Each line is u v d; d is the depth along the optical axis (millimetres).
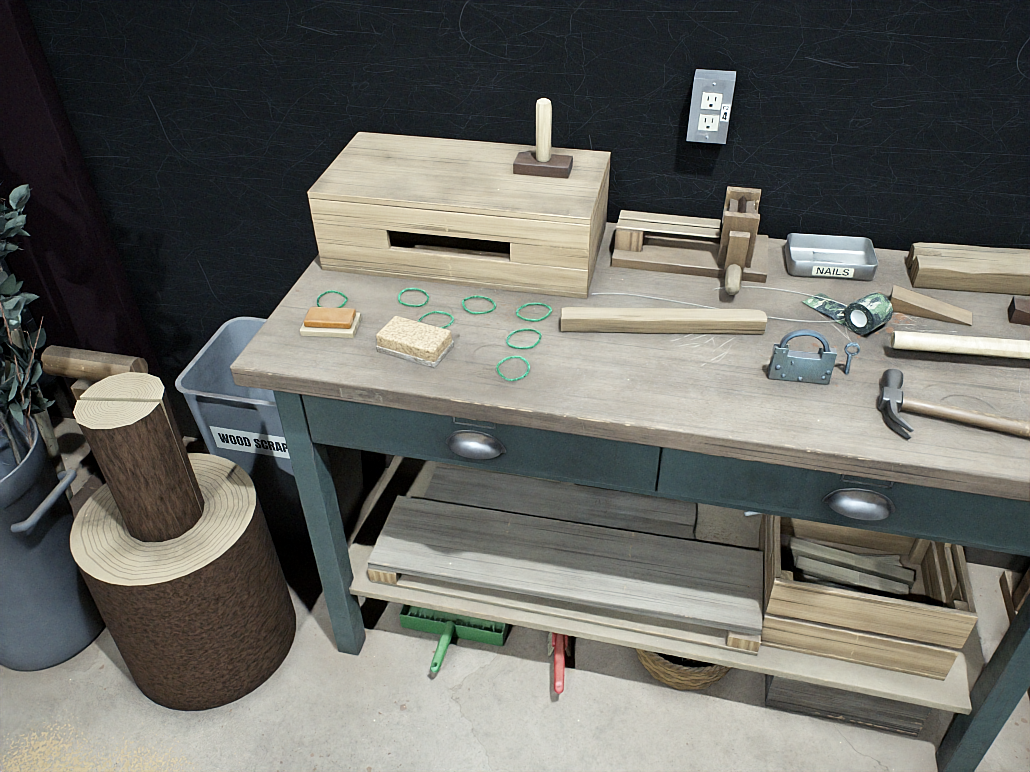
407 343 1381
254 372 1389
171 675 1772
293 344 1439
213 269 2093
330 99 1739
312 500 1631
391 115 1730
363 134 1698
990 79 1449
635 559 1779
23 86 1829
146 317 2248
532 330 1454
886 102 1506
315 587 2099
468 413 1339
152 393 1548
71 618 1904
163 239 2069
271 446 1964
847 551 1872
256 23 1675
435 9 1579
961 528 1312
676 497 1415
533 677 1904
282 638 1919
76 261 2110
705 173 1658
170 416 1579
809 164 1602
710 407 1303
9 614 1798
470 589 1805
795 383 1344
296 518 2138
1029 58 1418
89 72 1829
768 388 1336
